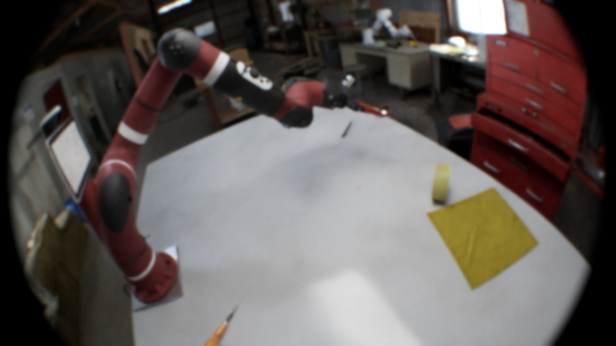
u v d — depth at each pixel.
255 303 0.598
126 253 0.533
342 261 0.659
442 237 0.637
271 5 8.030
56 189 2.118
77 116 3.260
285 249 0.730
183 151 1.431
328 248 0.704
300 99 0.740
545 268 0.417
